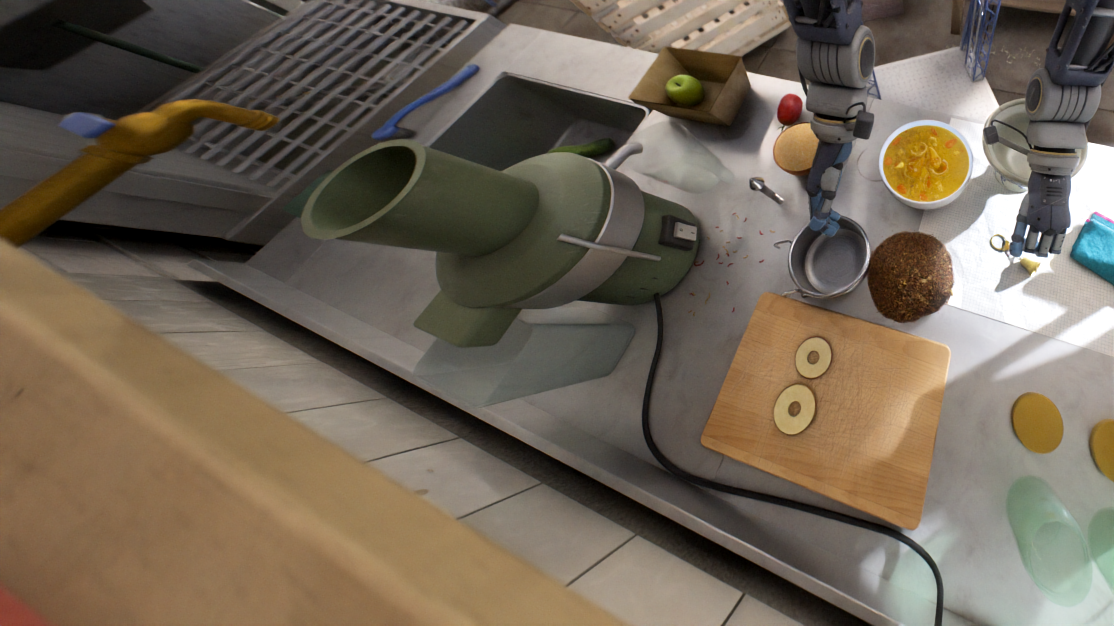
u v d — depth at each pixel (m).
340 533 0.093
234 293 0.605
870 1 1.954
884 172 0.554
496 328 0.372
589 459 0.432
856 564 0.404
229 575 0.089
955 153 0.556
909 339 0.489
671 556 0.378
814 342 0.491
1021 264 0.532
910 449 0.433
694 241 0.572
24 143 0.543
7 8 0.774
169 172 0.639
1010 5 1.763
